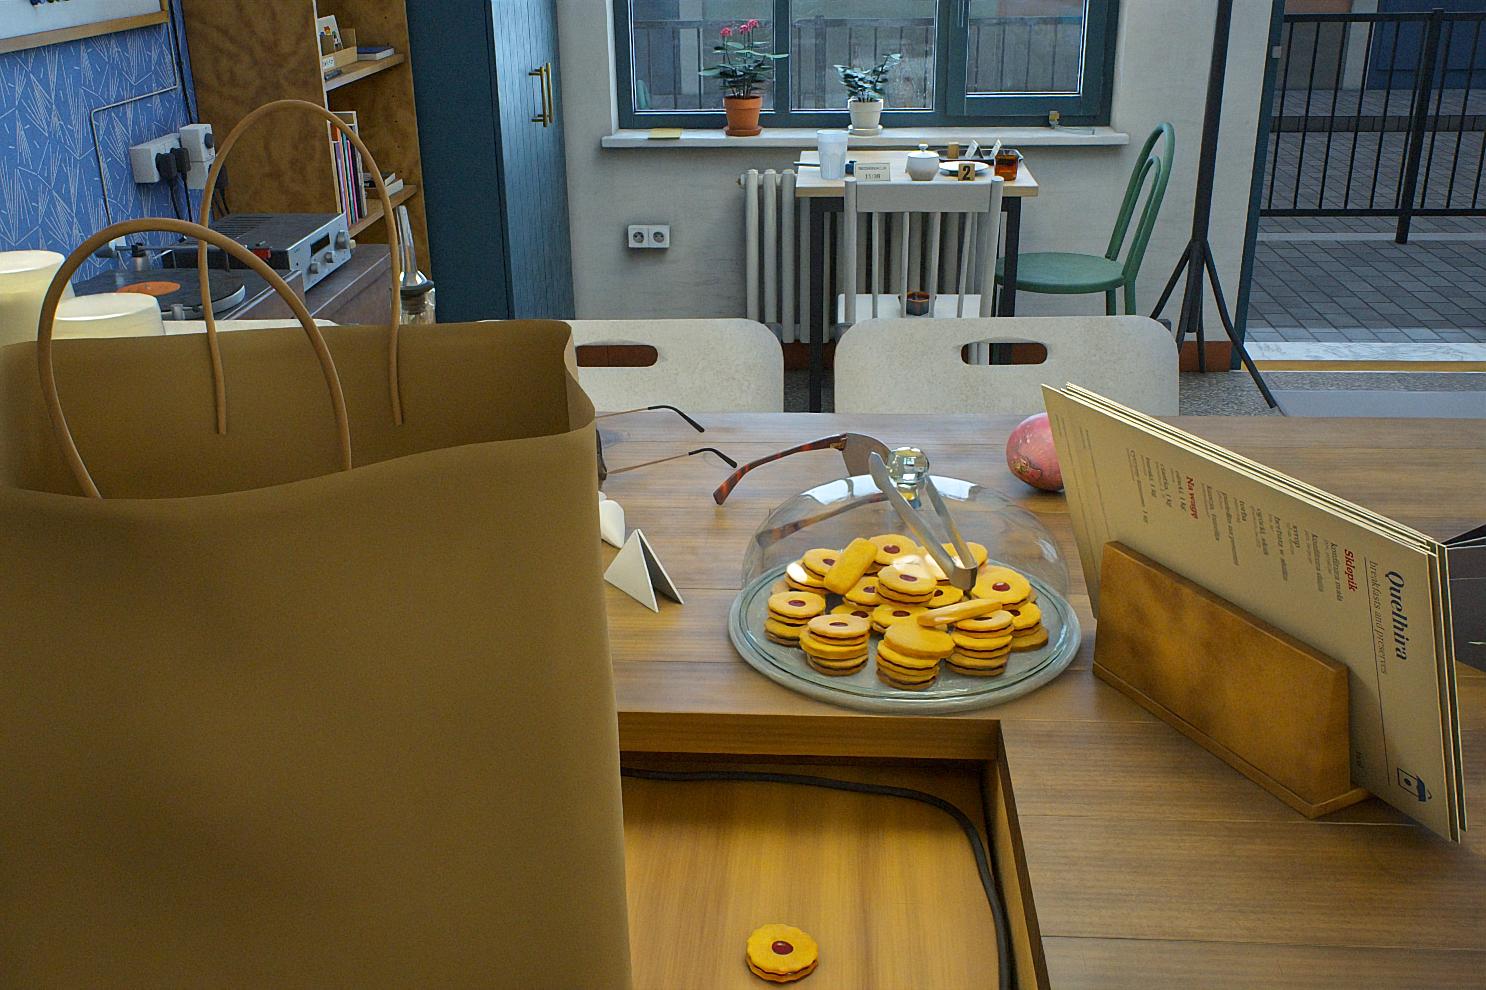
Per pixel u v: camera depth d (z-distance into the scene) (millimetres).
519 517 548
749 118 4665
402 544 547
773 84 4812
